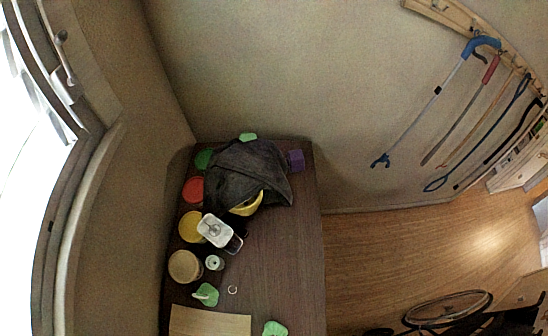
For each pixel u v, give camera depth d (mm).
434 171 821
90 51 160
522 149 731
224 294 362
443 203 1248
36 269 76
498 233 959
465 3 171
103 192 236
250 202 482
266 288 372
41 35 64
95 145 221
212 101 508
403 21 280
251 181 413
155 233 386
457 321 370
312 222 458
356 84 451
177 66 402
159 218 411
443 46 297
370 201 1133
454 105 448
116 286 221
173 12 282
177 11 282
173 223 478
